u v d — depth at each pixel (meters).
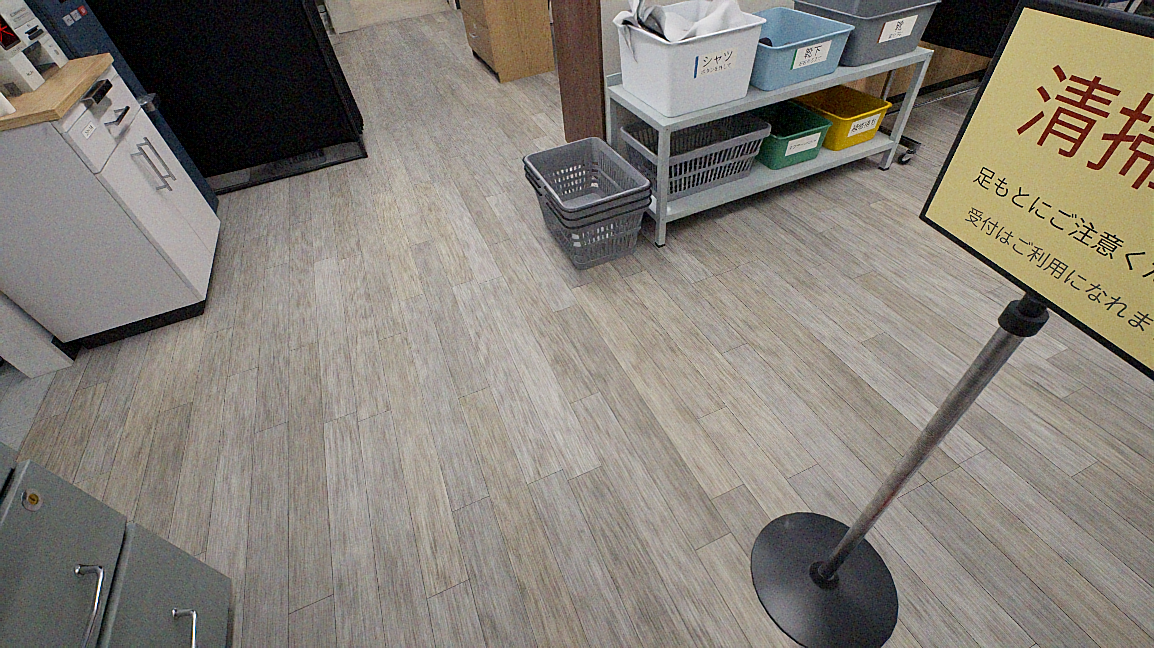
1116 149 0.418
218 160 2.659
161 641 0.901
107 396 1.730
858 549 1.150
